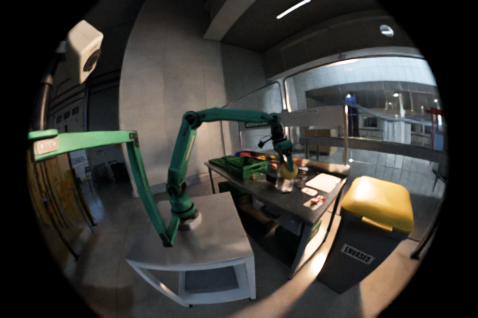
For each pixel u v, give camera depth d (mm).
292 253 849
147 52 2014
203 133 3298
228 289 563
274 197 759
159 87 2475
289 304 457
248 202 1746
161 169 2831
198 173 3373
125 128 2202
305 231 562
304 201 652
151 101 2446
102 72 2706
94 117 3083
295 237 860
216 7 1903
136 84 2127
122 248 944
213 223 593
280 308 441
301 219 527
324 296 406
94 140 125
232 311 468
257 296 601
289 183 921
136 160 285
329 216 1388
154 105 2508
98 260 534
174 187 519
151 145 2628
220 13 1703
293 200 687
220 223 590
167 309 385
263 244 1029
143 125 2447
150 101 2432
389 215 229
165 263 325
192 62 2758
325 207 548
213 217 644
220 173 1385
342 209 465
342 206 464
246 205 1731
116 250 864
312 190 748
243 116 460
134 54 1825
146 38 1826
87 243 663
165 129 2761
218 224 583
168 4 1583
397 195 275
